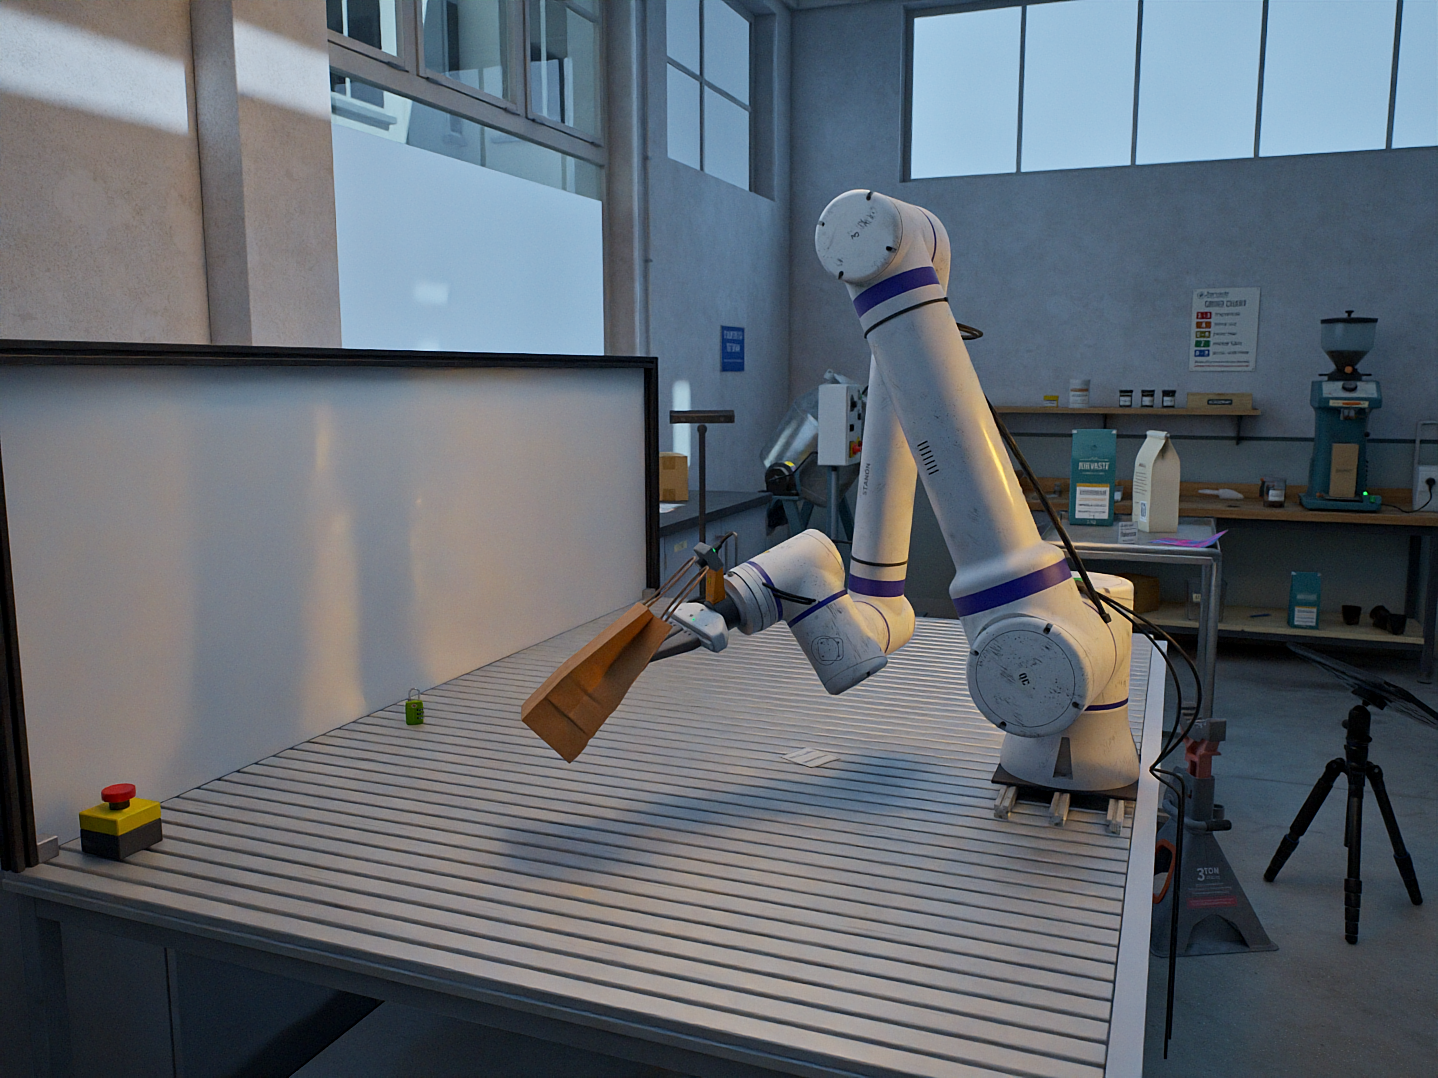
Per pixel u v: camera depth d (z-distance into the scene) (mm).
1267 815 3554
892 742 1917
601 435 2856
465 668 2354
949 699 2166
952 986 1155
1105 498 3720
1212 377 5673
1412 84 5326
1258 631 5271
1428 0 5261
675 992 1145
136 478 1586
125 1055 1891
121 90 2337
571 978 1182
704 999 1132
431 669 2245
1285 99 5521
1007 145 6011
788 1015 1104
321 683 1955
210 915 1310
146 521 1605
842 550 6488
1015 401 6033
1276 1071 2255
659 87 4698
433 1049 1942
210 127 2505
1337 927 2838
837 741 1921
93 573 1530
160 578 1632
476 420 2345
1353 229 5369
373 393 2042
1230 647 5712
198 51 2490
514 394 2474
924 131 6155
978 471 1487
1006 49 5950
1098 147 5852
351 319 3230
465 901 1343
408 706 2009
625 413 2973
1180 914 2726
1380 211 5320
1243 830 3438
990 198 5943
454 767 1798
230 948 1312
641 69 4537
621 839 1520
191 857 1471
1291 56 5488
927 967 1201
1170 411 5513
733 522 4059
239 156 2487
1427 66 5296
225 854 1475
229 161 2499
